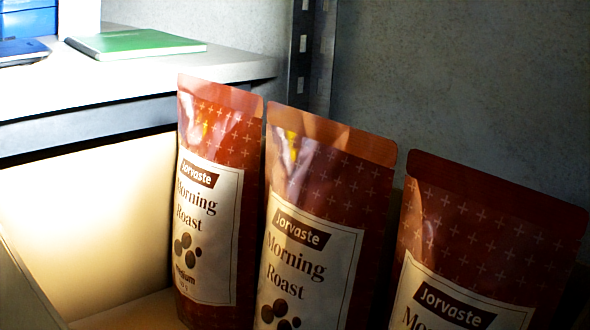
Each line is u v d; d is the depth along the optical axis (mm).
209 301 413
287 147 339
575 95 409
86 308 434
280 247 334
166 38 724
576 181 423
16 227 366
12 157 717
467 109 500
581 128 410
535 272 224
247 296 413
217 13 775
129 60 619
